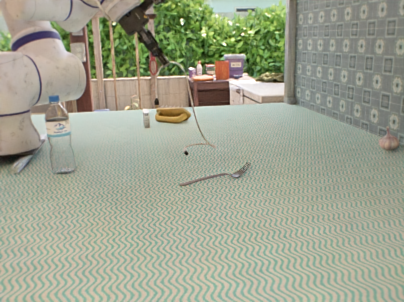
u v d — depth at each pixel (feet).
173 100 17.434
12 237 2.540
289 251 2.295
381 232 2.488
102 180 3.537
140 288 1.987
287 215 2.756
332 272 2.082
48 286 2.022
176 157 4.169
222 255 2.270
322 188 3.227
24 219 2.795
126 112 6.835
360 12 5.053
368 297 1.877
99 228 2.633
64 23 4.085
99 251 2.346
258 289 1.956
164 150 4.442
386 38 4.576
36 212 2.905
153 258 2.257
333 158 4.005
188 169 3.777
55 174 3.728
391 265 2.131
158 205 2.975
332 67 5.843
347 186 3.256
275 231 2.534
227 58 16.306
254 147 4.474
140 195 3.175
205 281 2.031
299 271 2.098
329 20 5.842
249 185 3.331
